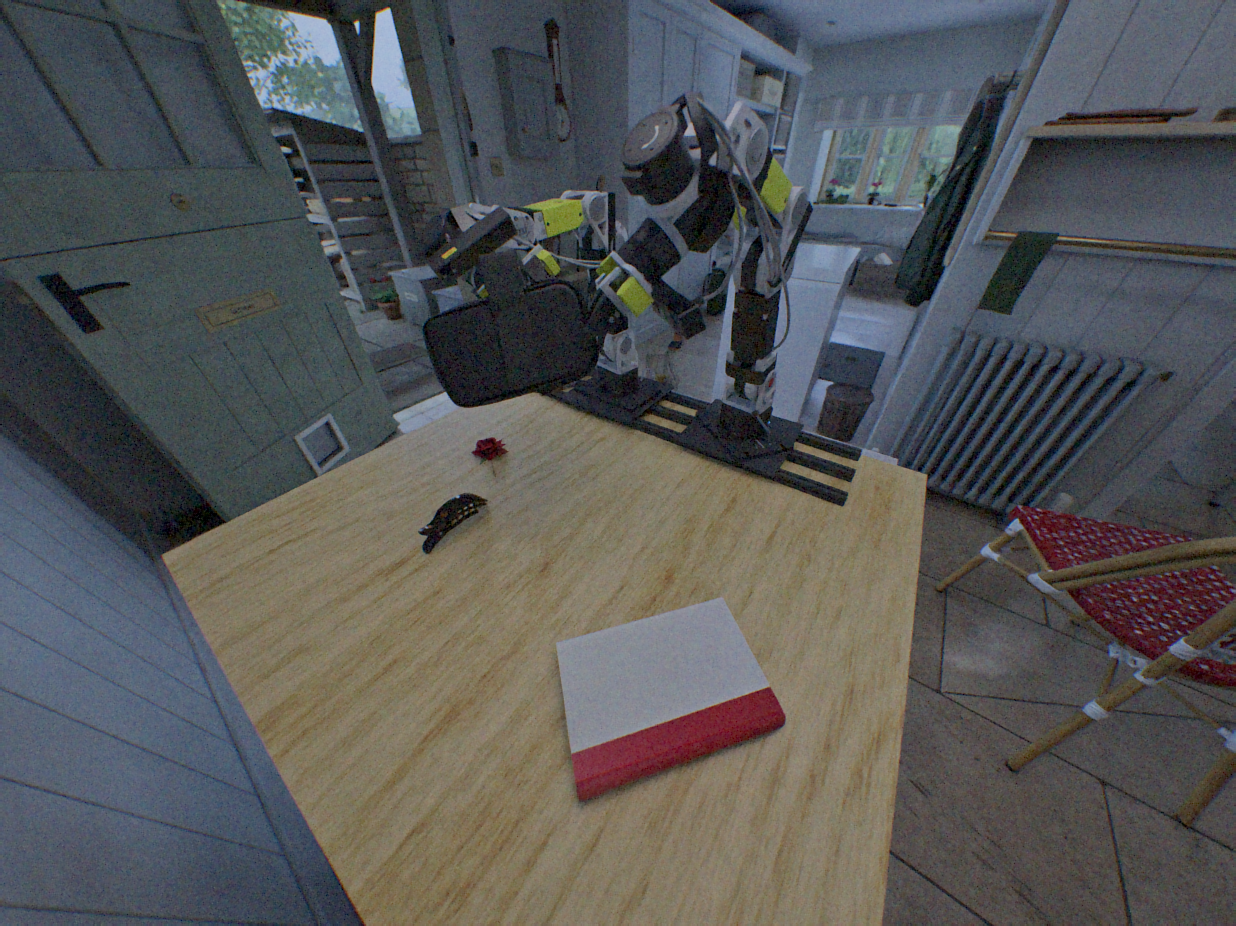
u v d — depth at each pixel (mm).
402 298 3556
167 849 522
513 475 724
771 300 574
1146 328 1175
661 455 771
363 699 418
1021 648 1203
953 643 1218
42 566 738
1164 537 989
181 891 493
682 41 2461
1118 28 957
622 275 387
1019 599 1340
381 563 563
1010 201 1202
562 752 380
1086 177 1093
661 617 464
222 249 1314
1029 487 1449
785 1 3132
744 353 654
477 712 408
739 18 3243
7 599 595
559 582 537
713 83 2880
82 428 1349
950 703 1081
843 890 304
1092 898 782
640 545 588
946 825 878
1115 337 1222
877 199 5067
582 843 328
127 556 1146
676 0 2269
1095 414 1242
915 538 596
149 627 947
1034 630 1249
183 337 1230
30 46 886
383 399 2122
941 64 3863
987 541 1550
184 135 1187
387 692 424
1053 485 1400
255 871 642
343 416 1870
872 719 400
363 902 300
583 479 713
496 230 497
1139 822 873
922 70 3956
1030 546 1020
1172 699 1079
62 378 1277
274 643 468
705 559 567
